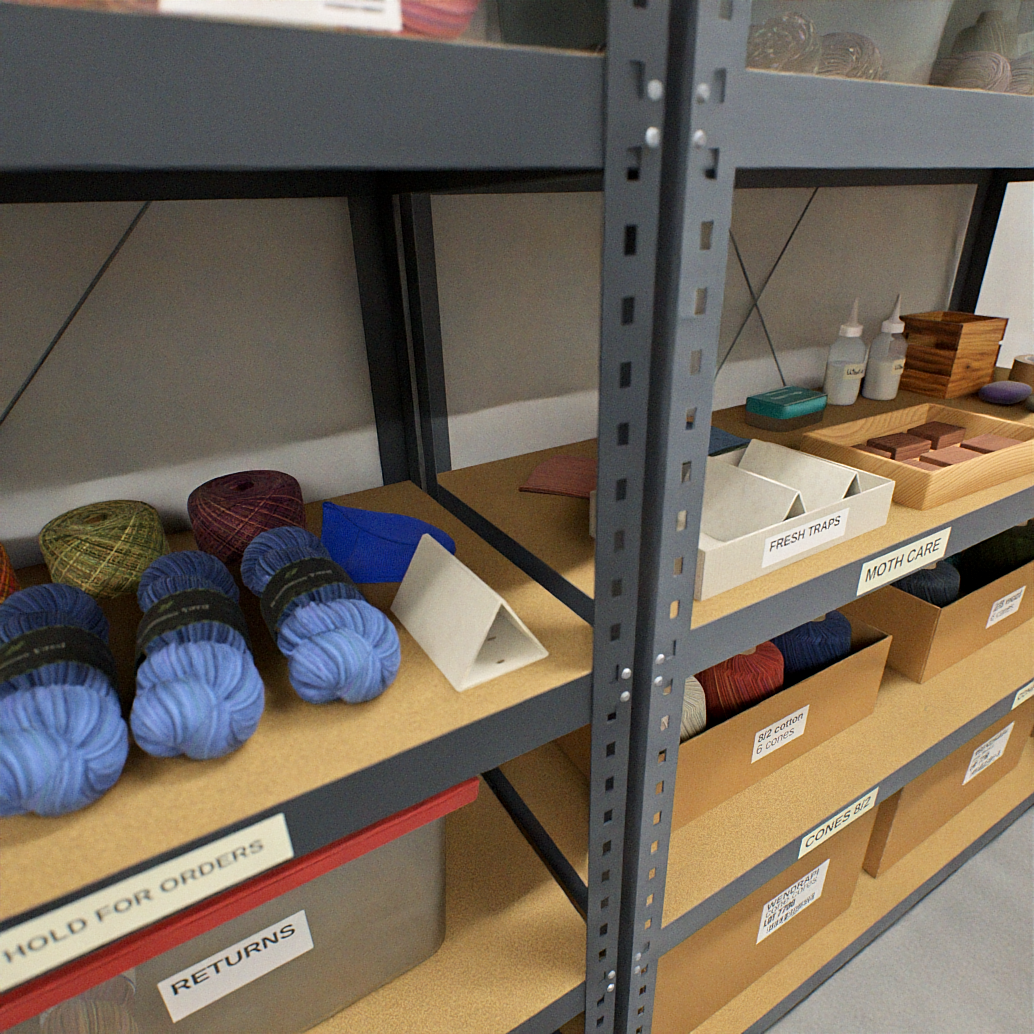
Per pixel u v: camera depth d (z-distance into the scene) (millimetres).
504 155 319
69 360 644
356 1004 638
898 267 1246
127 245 635
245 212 675
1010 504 762
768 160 402
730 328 1080
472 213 795
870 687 940
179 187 620
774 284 1096
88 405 666
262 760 419
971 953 1144
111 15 231
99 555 583
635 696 553
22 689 395
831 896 1035
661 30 335
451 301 821
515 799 874
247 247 687
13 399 623
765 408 981
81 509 633
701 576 560
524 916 713
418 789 441
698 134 366
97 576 589
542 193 831
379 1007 635
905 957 1141
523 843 795
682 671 544
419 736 434
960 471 725
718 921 853
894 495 743
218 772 411
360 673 430
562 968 663
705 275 407
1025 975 1109
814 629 906
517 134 319
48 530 593
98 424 676
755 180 966
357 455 830
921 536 678
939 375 1114
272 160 271
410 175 631
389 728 441
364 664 432
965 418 898
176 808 386
